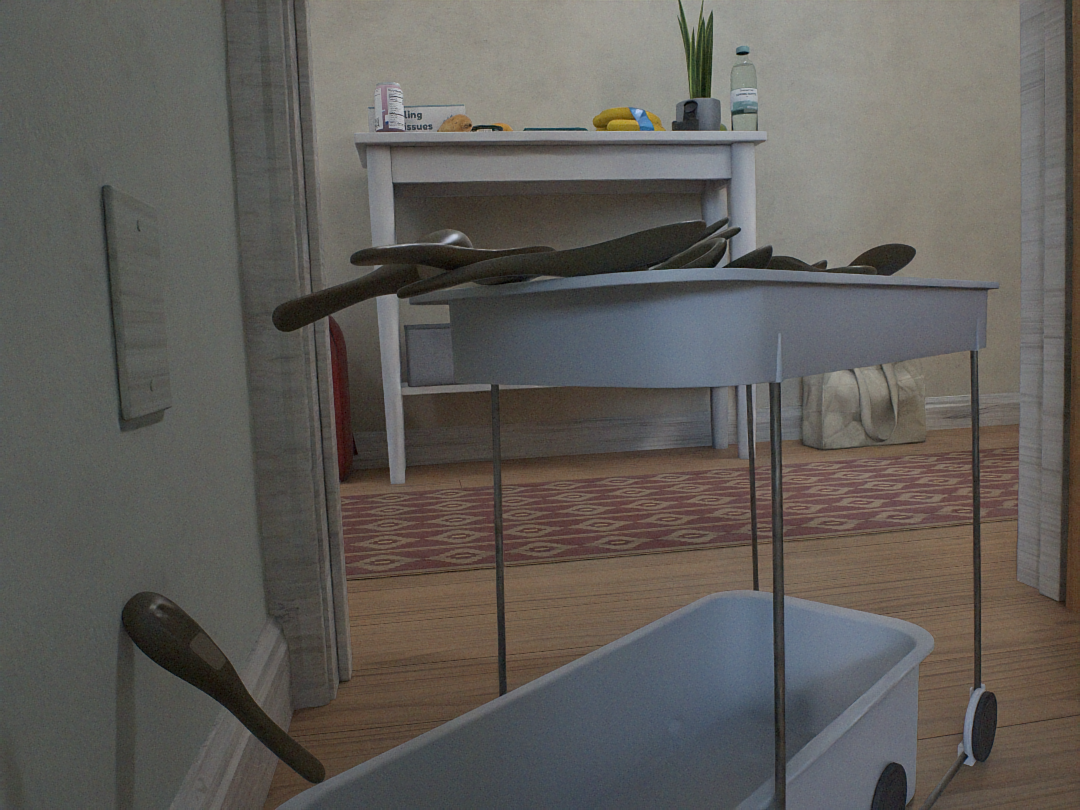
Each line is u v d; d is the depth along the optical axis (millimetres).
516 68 2069
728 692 673
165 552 446
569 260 337
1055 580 922
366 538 1344
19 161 299
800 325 376
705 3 2132
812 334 385
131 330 398
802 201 2221
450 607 1001
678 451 2145
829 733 438
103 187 381
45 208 320
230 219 657
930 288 502
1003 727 647
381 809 428
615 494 1611
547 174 1851
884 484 1592
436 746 454
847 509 1399
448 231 427
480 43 2049
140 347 410
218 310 600
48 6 329
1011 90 2294
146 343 420
